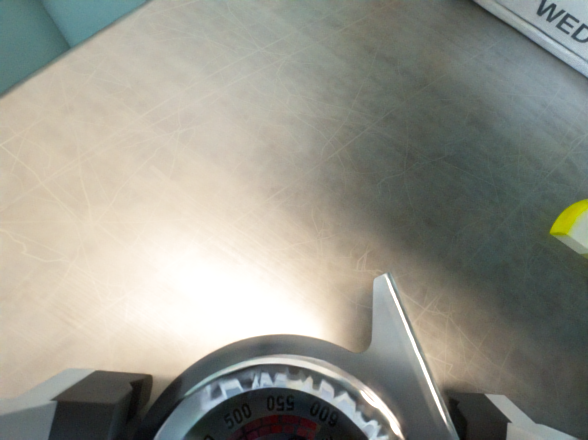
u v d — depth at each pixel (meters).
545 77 0.164
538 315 0.121
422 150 0.132
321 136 0.123
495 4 0.165
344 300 0.106
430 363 0.106
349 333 0.103
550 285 0.126
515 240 0.129
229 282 0.099
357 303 0.107
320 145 0.122
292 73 0.129
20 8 0.682
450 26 0.159
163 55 0.118
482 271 0.121
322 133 0.123
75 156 0.100
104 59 0.112
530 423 0.080
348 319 0.104
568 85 0.166
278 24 0.135
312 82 0.130
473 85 0.150
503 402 0.089
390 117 0.133
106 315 0.089
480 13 0.168
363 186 0.121
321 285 0.106
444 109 0.142
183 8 0.126
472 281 0.119
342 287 0.107
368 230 0.116
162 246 0.098
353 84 0.134
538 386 0.112
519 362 0.113
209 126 0.114
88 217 0.096
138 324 0.091
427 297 0.113
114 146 0.104
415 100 0.139
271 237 0.107
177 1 0.127
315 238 0.110
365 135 0.128
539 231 0.133
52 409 0.063
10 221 0.091
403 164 0.128
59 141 0.101
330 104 0.128
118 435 0.073
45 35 0.749
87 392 0.068
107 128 0.105
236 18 0.131
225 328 0.095
